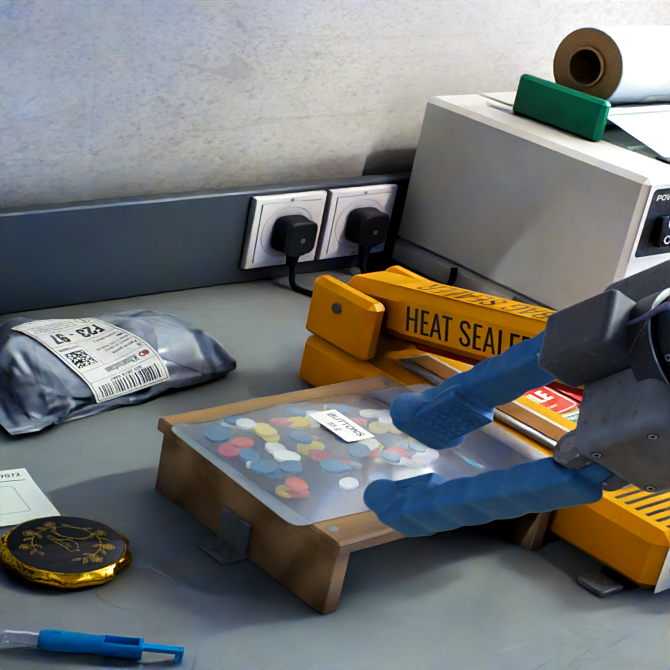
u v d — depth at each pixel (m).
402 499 0.677
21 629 0.897
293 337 1.376
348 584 0.995
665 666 0.956
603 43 1.424
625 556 1.027
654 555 1.012
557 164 1.393
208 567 0.990
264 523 0.985
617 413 0.574
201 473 1.030
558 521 1.068
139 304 1.399
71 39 1.284
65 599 0.933
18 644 0.883
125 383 1.193
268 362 1.315
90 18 1.285
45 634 0.873
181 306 1.409
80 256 1.352
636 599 1.028
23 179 1.322
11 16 1.239
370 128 1.547
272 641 0.922
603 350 0.580
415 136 1.593
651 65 1.435
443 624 0.966
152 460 1.118
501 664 0.933
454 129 1.484
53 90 1.297
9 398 1.175
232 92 1.416
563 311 0.609
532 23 1.619
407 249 1.565
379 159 1.577
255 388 1.261
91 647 0.874
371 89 1.522
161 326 1.249
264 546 0.989
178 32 1.347
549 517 1.064
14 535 0.970
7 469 1.075
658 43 1.447
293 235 1.453
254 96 1.435
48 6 1.256
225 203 1.426
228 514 1.009
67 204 1.329
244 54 1.404
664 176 1.338
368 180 1.530
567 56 1.459
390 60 1.519
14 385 1.172
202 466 1.028
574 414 1.296
